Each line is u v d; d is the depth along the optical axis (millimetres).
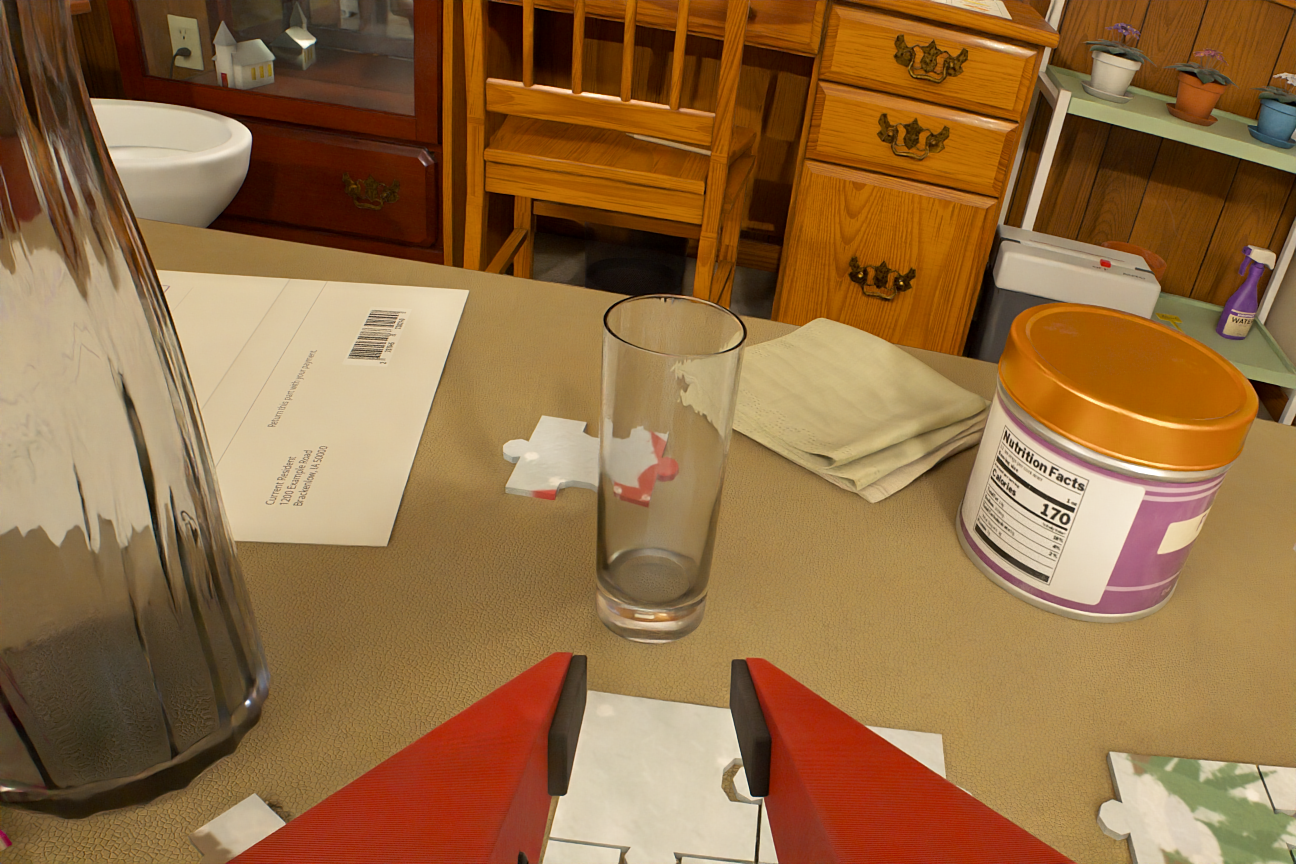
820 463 419
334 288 467
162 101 1768
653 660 318
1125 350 378
